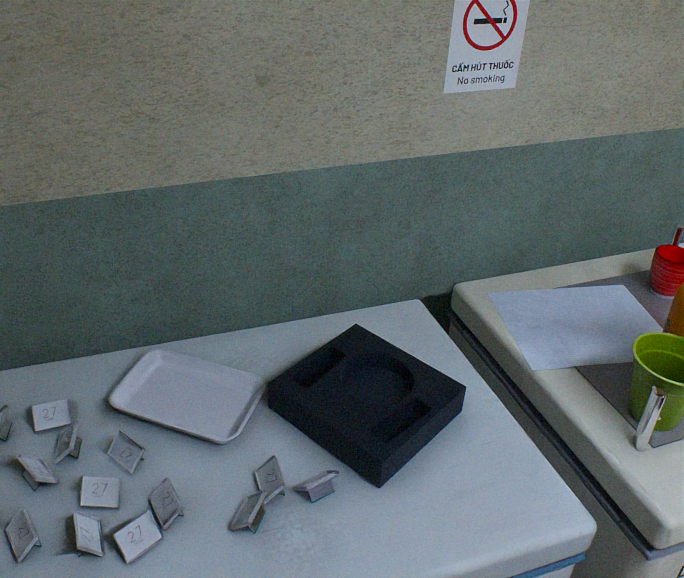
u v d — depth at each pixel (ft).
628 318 4.030
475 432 3.343
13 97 3.342
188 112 3.643
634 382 3.254
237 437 3.300
